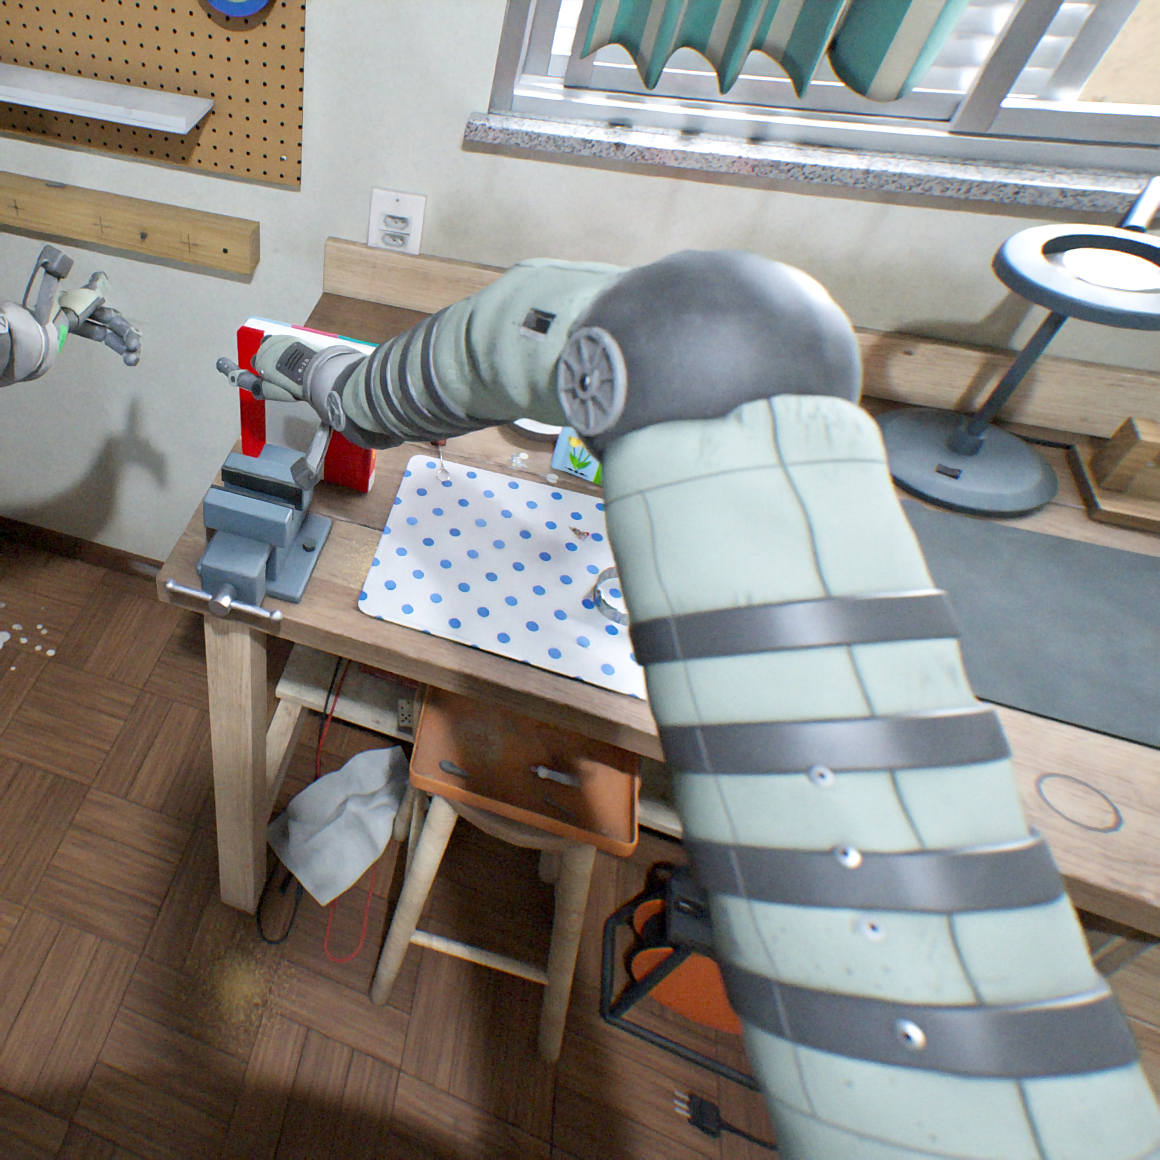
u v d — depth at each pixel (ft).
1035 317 3.862
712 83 3.849
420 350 1.896
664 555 1.146
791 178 3.704
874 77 3.099
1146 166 3.516
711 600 1.104
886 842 0.988
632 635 1.228
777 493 1.092
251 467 3.242
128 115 4.180
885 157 3.673
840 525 1.078
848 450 1.123
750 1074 4.902
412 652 3.181
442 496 3.709
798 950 1.016
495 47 3.867
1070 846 2.791
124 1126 4.700
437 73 4.005
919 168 3.596
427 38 3.934
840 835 1.005
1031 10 3.361
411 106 4.127
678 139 3.822
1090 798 2.894
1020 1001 0.956
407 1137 4.675
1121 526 3.659
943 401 4.103
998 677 3.158
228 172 4.559
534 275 1.562
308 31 4.084
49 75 4.526
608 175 4.027
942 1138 0.937
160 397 5.806
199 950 5.217
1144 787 2.927
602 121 3.956
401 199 4.371
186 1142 4.657
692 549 1.122
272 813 5.748
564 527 3.593
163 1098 4.771
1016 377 3.554
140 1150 4.639
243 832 4.782
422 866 4.242
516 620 3.271
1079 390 3.914
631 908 5.168
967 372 3.998
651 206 4.049
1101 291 2.620
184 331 5.396
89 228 4.978
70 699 6.316
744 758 1.056
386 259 4.557
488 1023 4.998
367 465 3.635
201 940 5.251
